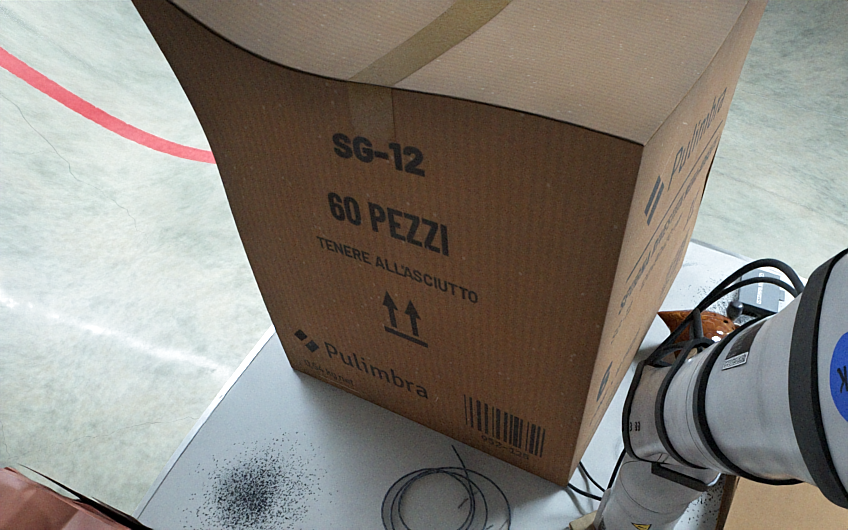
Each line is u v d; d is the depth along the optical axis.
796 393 0.194
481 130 0.452
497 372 0.716
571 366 0.647
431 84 0.442
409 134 0.482
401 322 0.720
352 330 0.781
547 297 0.581
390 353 0.786
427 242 0.589
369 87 0.446
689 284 1.074
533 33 0.503
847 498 0.184
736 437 0.284
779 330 0.218
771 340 0.227
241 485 0.854
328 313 0.773
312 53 0.470
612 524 0.733
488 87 0.440
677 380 0.396
